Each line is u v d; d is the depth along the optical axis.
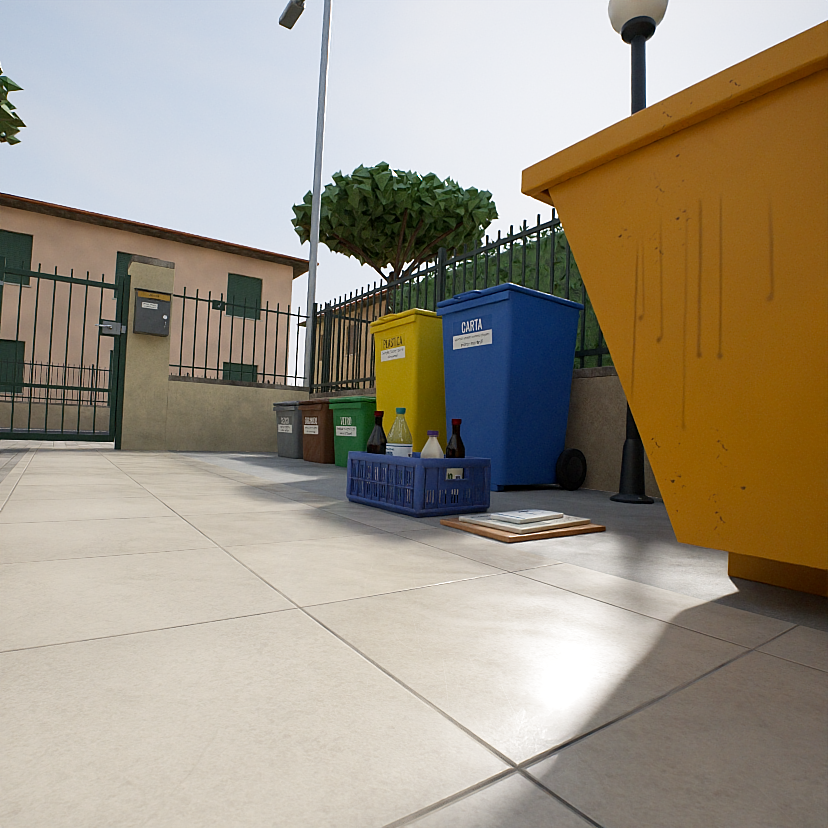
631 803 0.335
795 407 0.709
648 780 0.360
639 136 0.892
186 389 4.681
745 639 0.632
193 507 1.503
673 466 0.851
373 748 0.390
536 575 0.913
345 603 0.726
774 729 0.427
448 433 2.529
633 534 1.346
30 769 0.339
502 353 2.234
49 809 0.304
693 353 0.832
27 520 1.188
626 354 0.932
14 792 0.316
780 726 0.431
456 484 1.578
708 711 0.457
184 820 0.305
